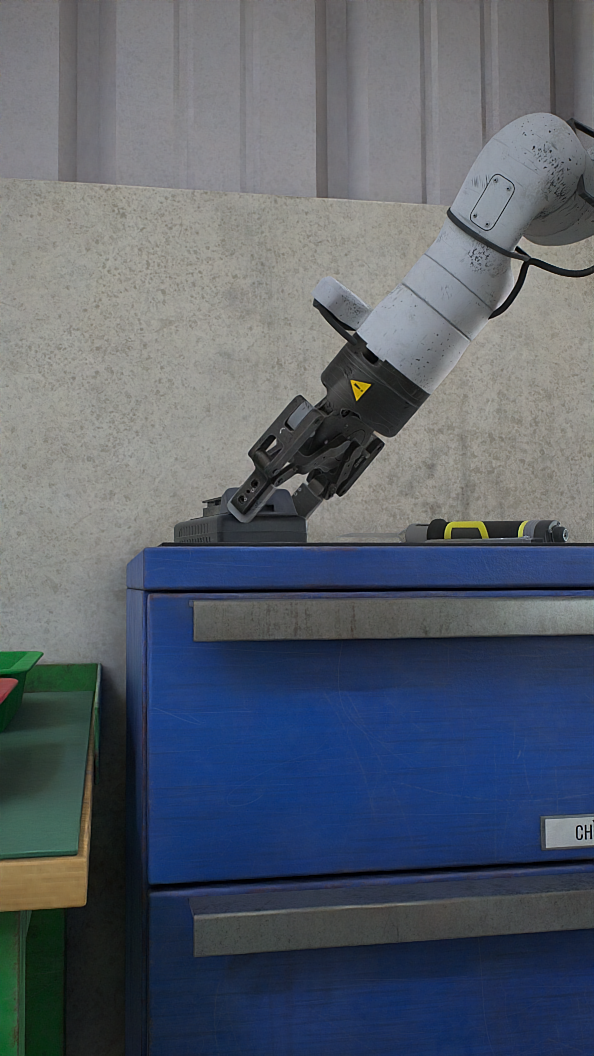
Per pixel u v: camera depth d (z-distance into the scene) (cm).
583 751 67.6
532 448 122.0
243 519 77.9
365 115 138.5
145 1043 63.0
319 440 77.1
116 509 112.7
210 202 116.6
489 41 142.5
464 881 65.4
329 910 60.5
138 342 114.2
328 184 139.7
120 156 131.7
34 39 130.6
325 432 76.5
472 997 65.2
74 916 109.3
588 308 124.4
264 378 116.6
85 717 88.4
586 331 124.2
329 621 61.5
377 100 138.6
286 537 80.4
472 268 73.3
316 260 118.5
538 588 120.3
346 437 79.6
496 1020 65.4
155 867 62.1
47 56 130.8
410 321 74.5
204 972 62.3
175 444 114.3
